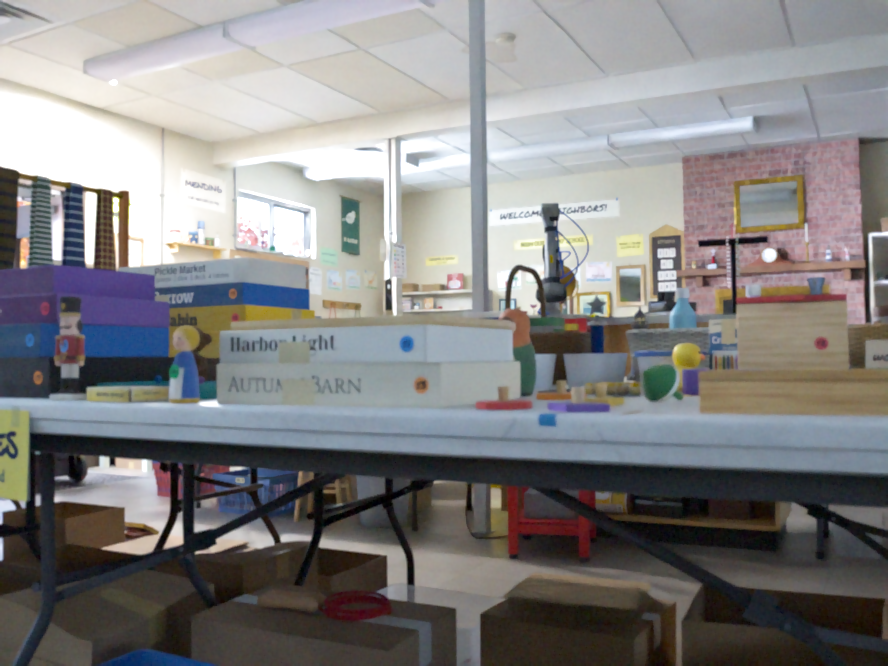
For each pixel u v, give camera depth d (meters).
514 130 7.178
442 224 9.655
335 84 5.917
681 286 8.359
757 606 1.035
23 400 1.164
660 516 3.568
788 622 1.023
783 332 1.185
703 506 3.798
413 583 2.494
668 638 1.883
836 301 1.158
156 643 1.772
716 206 7.950
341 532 3.844
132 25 4.786
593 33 5.013
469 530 3.698
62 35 4.903
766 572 3.019
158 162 6.903
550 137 7.413
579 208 8.894
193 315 1.662
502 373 1.068
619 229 8.688
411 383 0.930
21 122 5.763
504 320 1.101
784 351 1.184
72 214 1.931
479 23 3.865
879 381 0.713
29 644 1.383
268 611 1.624
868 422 0.667
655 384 0.977
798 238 7.605
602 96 5.818
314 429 0.917
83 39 4.976
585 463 0.825
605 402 0.911
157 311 1.412
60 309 1.173
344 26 4.875
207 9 4.593
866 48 5.037
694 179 8.052
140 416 1.042
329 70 5.626
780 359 1.186
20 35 4.877
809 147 7.571
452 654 1.628
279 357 1.022
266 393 1.020
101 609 1.798
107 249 2.019
